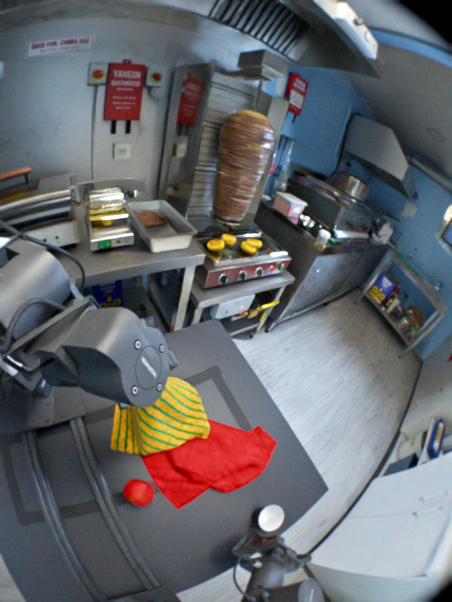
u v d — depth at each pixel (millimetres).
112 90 564
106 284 1128
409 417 1033
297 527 710
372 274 2264
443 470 294
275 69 432
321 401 1297
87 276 554
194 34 430
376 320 2084
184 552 271
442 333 1359
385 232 1607
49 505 273
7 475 300
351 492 818
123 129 763
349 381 1434
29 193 481
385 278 1759
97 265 587
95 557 230
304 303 1581
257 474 404
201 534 306
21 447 360
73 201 444
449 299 1222
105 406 484
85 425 437
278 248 1075
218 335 686
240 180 815
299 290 1333
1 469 304
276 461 436
